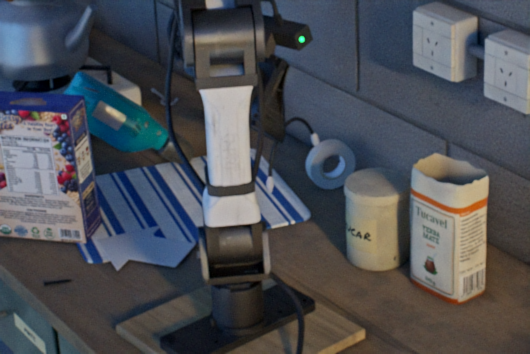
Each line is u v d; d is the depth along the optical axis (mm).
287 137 2258
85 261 1888
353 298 1787
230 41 1540
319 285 1820
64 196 1905
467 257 1747
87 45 2288
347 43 2079
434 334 1702
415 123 1999
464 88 1884
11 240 1946
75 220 1916
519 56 1709
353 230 1845
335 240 1933
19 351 2010
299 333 1640
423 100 1964
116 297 1798
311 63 2170
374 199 1810
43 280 1840
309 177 2120
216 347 1641
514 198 1855
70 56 2242
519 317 1733
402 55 1978
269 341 1670
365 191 1821
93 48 2657
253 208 1635
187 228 1966
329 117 2166
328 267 1864
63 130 1864
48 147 1880
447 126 1934
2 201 1934
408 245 1876
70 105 1874
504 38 1743
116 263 1872
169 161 2182
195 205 2032
